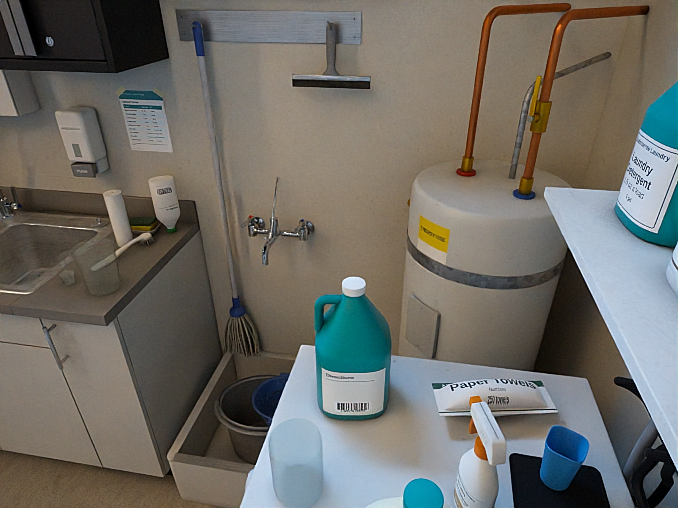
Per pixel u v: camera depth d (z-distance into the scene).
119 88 1.655
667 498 0.908
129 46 1.356
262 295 2.024
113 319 1.402
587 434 0.925
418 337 1.405
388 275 1.860
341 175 1.678
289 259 1.903
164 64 1.585
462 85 1.456
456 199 1.200
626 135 1.239
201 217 1.874
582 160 1.508
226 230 1.813
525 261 1.163
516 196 1.209
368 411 0.937
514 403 0.922
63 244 1.873
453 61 1.426
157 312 1.635
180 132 1.702
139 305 1.522
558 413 0.970
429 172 1.369
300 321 2.062
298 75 1.466
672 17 1.054
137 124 1.714
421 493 0.511
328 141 1.623
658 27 1.115
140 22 1.397
